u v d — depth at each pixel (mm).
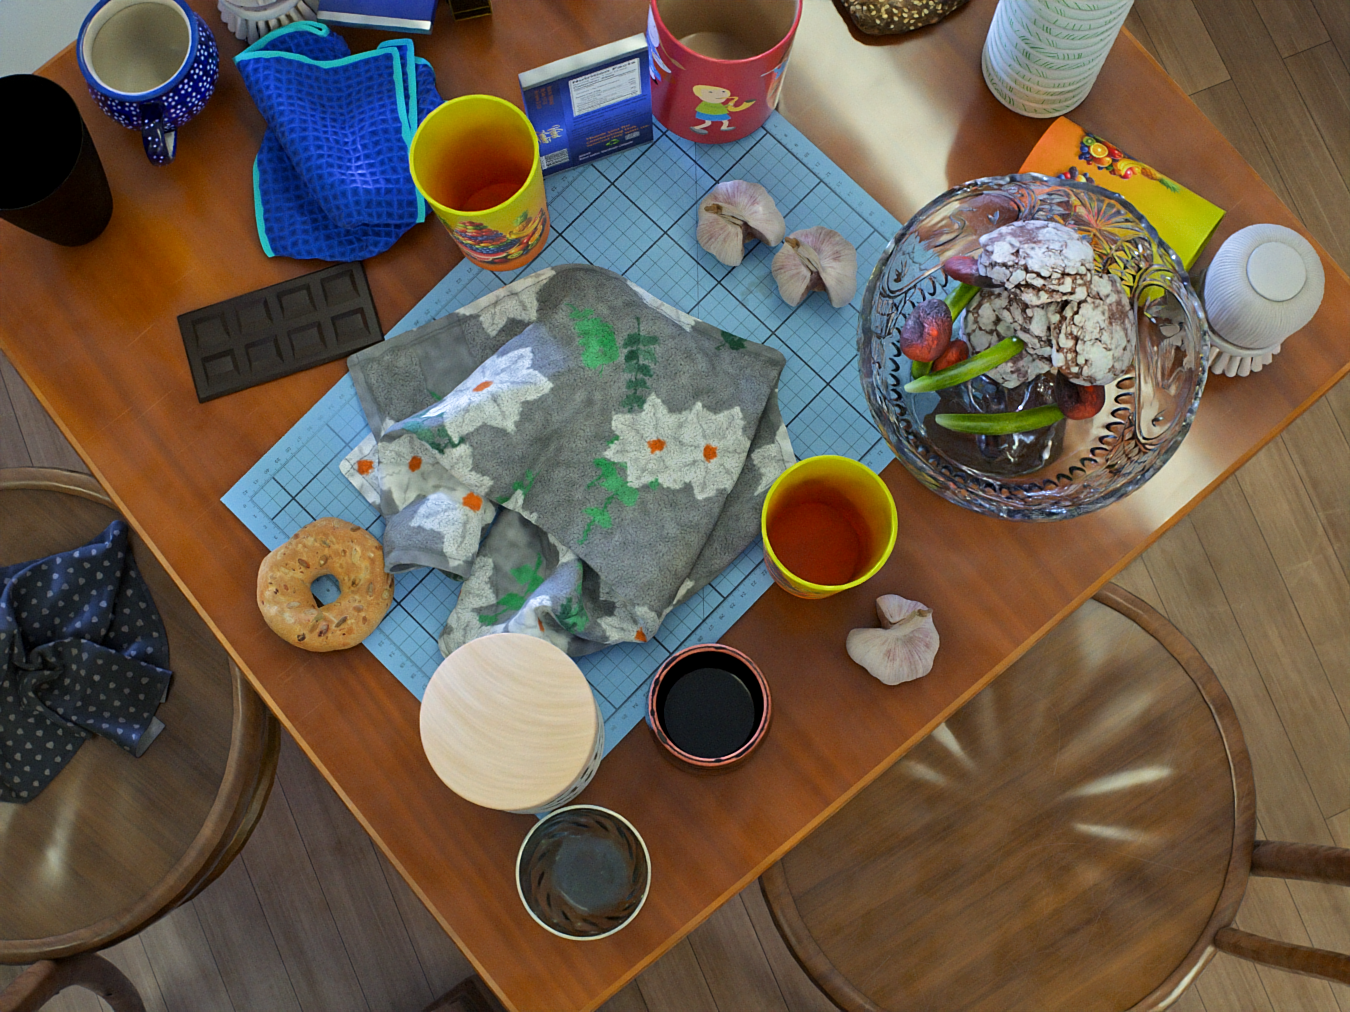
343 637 1308
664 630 1333
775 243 1355
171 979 2011
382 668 1330
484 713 1183
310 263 1379
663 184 1388
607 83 1261
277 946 2018
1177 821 1596
